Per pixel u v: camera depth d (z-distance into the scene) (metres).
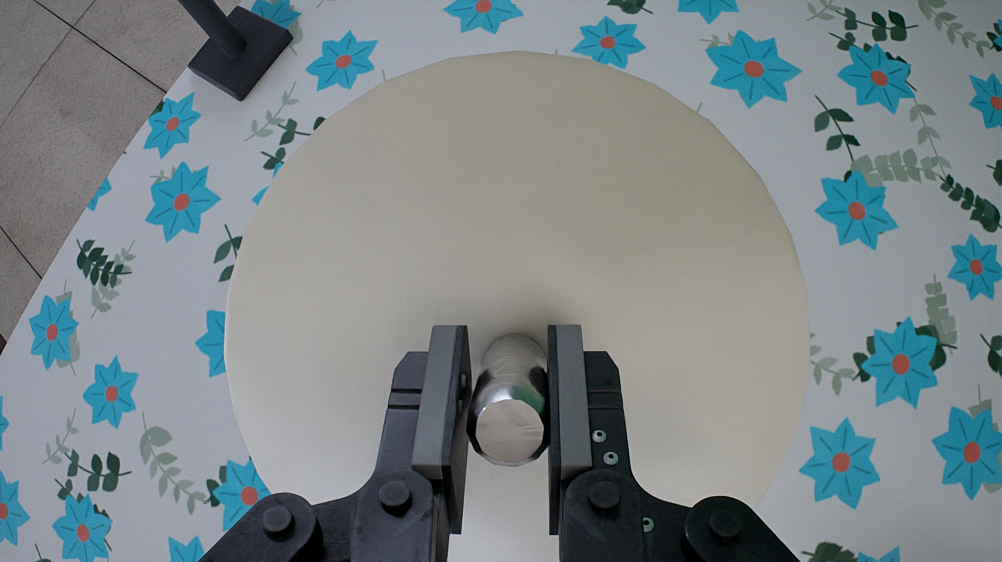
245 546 0.096
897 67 0.390
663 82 0.407
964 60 0.386
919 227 0.364
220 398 0.394
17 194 1.348
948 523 0.322
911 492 0.330
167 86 1.345
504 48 0.426
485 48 0.428
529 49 0.424
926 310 0.353
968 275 0.353
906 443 0.337
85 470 0.395
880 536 0.327
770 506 0.341
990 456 0.326
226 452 0.386
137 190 0.440
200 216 0.426
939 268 0.357
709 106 0.399
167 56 1.368
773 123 0.391
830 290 0.364
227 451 0.386
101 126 1.350
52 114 1.389
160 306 0.415
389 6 0.447
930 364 0.345
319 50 0.445
